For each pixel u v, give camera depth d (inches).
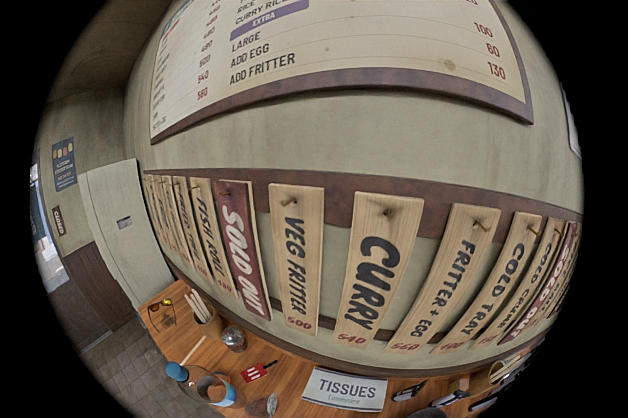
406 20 3.29
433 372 7.30
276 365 13.93
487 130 3.71
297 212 7.45
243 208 8.44
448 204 4.91
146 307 16.82
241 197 8.29
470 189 4.34
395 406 6.15
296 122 7.25
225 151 9.67
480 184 4.48
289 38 5.46
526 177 2.87
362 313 7.52
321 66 5.47
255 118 8.08
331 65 5.31
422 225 5.58
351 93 5.89
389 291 6.53
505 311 3.21
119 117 29.58
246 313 16.39
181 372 4.27
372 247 6.39
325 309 10.21
